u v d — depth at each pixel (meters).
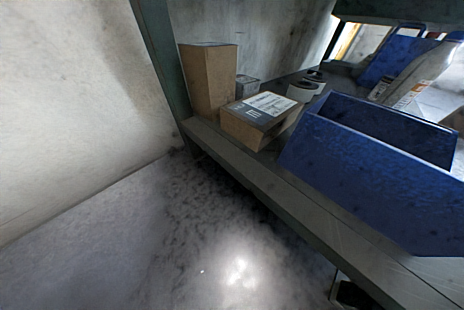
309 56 0.950
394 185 0.121
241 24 0.399
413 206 0.117
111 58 0.239
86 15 0.184
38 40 0.164
